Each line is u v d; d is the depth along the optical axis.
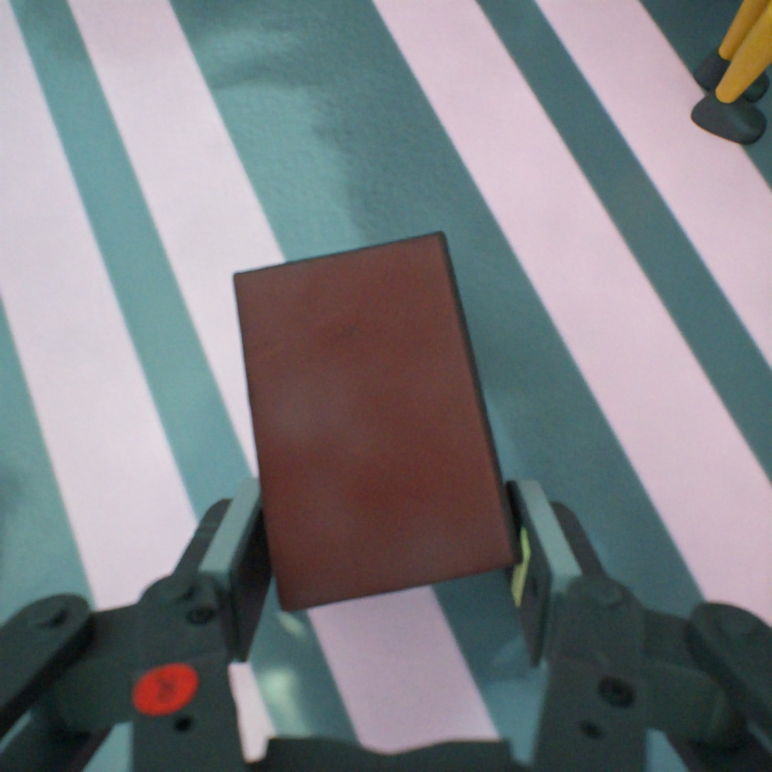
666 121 0.195
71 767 0.086
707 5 0.207
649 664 0.087
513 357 0.176
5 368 0.177
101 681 0.088
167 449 0.170
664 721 0.090
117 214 0.189
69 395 0.175
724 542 0.162
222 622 0.098
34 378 0.176
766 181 0.189
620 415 0.171
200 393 0.174
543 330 0.178
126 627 0.093
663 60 0.201
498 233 0.186
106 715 0.090
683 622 0.094
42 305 0.182
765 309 0.178
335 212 0.188
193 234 0.187
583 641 0.084
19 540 0.165
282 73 0.202
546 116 0.196
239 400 0.174
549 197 0.189
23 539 0.165
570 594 0.094
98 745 0.092
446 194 0.189
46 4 0.210
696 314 0.178
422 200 0.189
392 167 0.192
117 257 0.186
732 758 0.087
